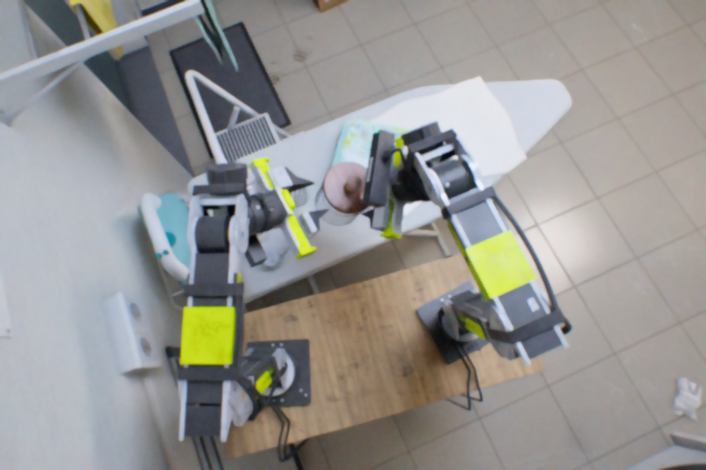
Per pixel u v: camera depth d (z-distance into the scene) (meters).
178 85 2.329
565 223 1.987
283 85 2.289
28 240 0.723
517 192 2.043
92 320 0.803
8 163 0.758
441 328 1.004
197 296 0.623
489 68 2.248
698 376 1.767
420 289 1.076
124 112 1.505
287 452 1.658
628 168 2.046
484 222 0.640
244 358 0.831
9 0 1.020
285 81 2.296
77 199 0.939
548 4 2.344
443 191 0.651
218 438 1.114
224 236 0.638
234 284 0.613
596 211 1.995
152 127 2.262
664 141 2.075
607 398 1.763
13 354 0.590
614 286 1.892
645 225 1.962
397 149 0.701
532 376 1.805
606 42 2.254
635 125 2.108
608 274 1.909
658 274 1.895
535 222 1.996
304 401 1.002
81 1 0.761
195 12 0.750
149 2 2.364
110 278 0.934
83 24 0.745
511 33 2.303
